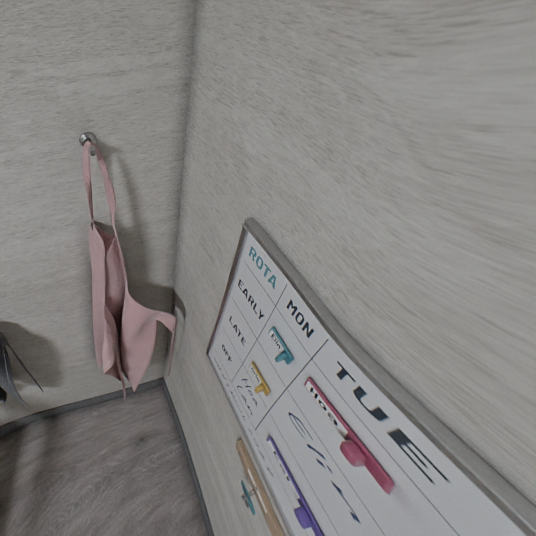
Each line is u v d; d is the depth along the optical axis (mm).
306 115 345
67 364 1151
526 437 259
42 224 716
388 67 239
